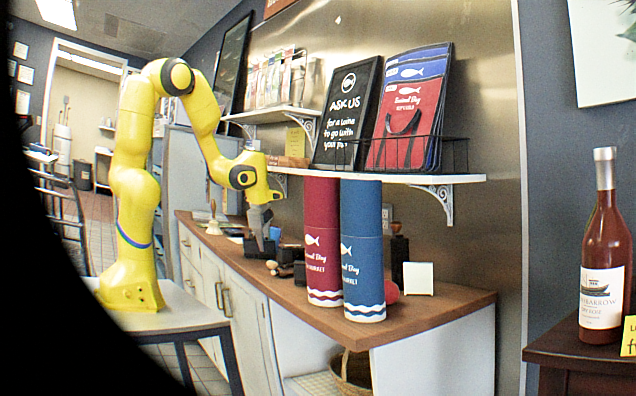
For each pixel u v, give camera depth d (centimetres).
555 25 103.0
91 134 542.2
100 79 589.8
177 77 84.0
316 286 74.5
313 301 73.3
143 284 58.5
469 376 73.2
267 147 193.2
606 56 87.8
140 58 432.5
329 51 171.1
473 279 96.7
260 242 107.7
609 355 35.3
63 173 435.8
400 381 59.0
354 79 148.7
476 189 105.1
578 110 92.7
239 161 108.0
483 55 115.8
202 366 115.1
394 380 58.1
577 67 92.0
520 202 95.4
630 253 44.5
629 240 45.0
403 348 63.2
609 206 48.2
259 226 106.8
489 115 109.0
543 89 100.6
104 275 52.7
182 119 261.0
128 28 324.9
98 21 304.5
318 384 77.2
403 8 144.7
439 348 70.0
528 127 100.4
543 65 102.4
